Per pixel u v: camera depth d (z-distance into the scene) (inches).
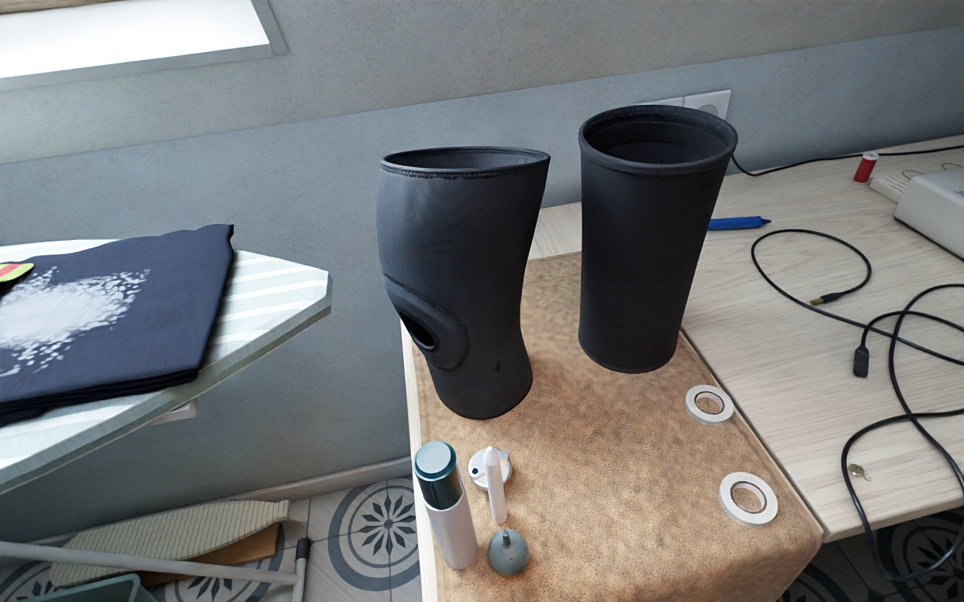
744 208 31.69
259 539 46.56
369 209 31.77
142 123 25.45
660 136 19.42
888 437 18.71
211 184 28.66
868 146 37.10
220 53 22.85
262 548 45.89
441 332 16.35
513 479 18.43
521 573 15.86
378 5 22.64
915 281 25.25
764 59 30.96
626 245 17.48
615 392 21.03
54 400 14.80
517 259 16.41
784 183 33.74
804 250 27.89
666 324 20.11
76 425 14.62
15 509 42.60
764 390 20.77
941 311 23.51
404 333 25.18
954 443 18.33
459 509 13.80
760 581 17.43
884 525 16.97
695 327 23.88
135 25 23.24
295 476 48.01
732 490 17.16
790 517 16.53
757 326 23.63
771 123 34.03
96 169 26.86
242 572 40.49
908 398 19.96
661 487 17.33
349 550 45.71
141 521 44.85
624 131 19.43
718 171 15.78
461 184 14.22
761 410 20.03
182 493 46.01
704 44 29.01
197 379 16.13
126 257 20.05
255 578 41.01
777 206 31.59
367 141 28.99
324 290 18.88
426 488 12.80
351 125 28.22
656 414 19.64
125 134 25.81
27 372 15.31
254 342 17.13
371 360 40.30
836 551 42.62
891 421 18.97
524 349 20.51
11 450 14.04
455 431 20.25
